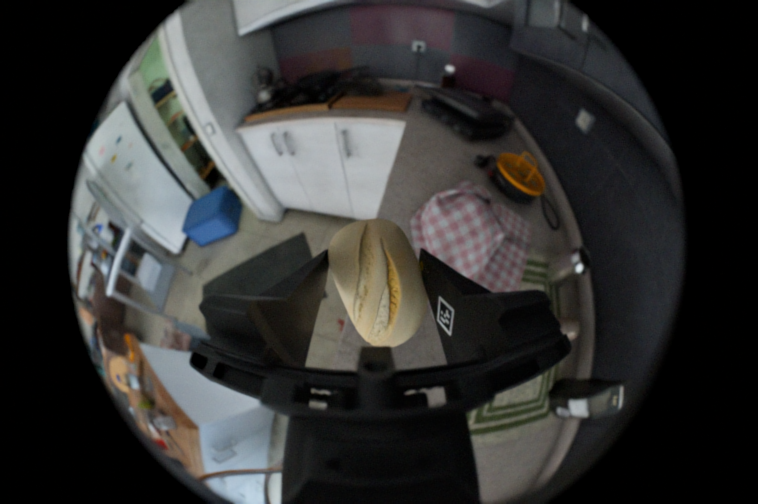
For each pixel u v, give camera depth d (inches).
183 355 22.98
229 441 12.51
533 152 22.73
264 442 22.42
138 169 23.07
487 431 7.43
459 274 3.56
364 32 24.47
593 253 10.89
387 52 29.00
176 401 9.07
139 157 21.67
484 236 11.85
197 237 51.67
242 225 60.29
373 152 33.44
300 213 61.67
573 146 13.25
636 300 3.92
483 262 12.62
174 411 6.55
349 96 30.83
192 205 51.41
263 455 20.00
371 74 35.23
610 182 7.96
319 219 60.15
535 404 7.68
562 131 14.84
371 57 30.79
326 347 41.64
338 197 48.39
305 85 30.47
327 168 39.67
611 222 8.33
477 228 11.74
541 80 15.77
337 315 45.66
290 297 2.93
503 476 4.16
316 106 28.23
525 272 13.38
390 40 25.87
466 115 21.70
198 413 10.75
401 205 17.07
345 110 28.53
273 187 50.06
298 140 33.49
